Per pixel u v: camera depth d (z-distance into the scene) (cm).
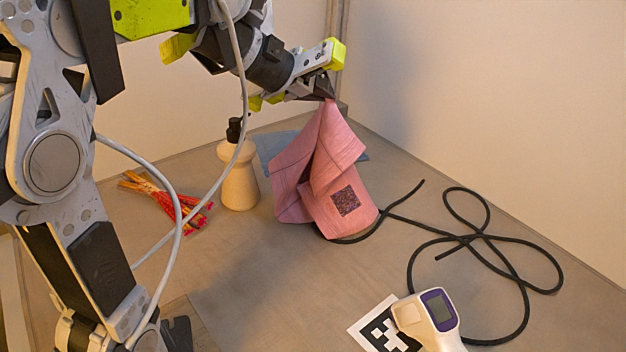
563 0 47.7
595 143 51.7
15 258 50.5
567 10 47.9
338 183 55.5
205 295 49.6
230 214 63.2
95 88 18.1
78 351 25.5
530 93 57.3
